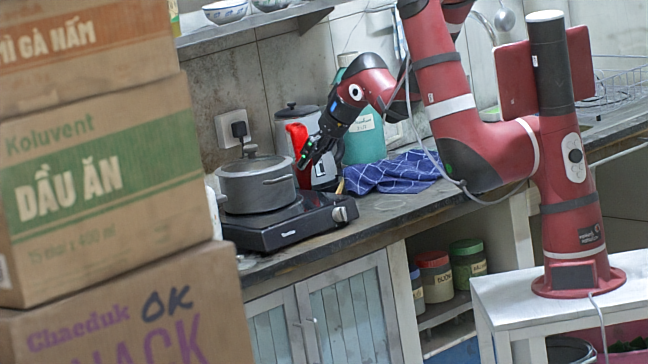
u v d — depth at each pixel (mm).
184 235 2055
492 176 3575
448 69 3567
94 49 1944
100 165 1955
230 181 3946
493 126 3616
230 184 3949
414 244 4603
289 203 3982
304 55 4459
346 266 3930
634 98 4727
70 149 1925
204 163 4273
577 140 3597
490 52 4915
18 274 1889
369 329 4002
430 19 3571
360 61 4001
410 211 4011
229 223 3903
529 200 4426
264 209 3943
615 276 3666
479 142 3563
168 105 2025
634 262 3792
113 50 1959
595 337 5100
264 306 3779
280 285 3805
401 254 4042
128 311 1976
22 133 1880
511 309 3606
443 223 4489
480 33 4882
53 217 1914
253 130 4367
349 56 4404
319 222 3910
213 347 2054
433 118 3584
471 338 4270
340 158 4408
